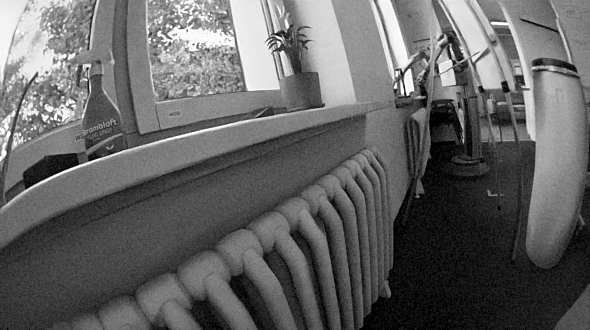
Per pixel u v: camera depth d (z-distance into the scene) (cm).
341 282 40.4
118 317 12.7
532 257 46.8
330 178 43.8
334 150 65.8
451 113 235.6
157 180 25.2
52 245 13.3
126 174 13.4
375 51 113.2
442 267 81.3
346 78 81.5
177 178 27.5
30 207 6.2
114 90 36.5
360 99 85.6
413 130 153.1
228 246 25.1
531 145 171.7
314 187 39.9
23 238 7.4
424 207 141.0
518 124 297.5
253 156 38.5
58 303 10.2
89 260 17.8
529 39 122.7
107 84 34.9
